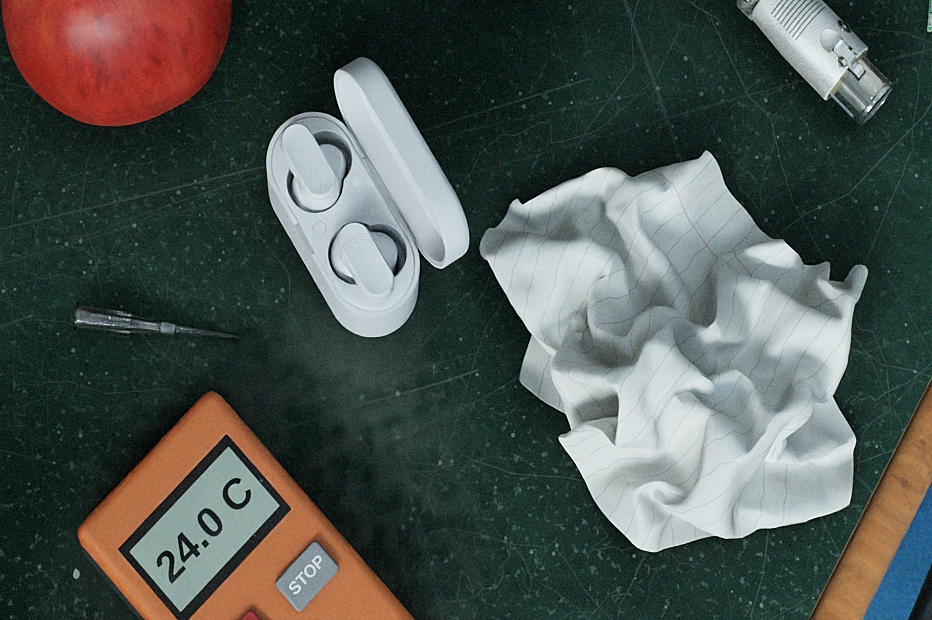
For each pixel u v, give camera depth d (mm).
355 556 811
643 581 833
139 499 812
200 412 819
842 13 879
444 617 828
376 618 806
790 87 872
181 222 855
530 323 839
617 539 836
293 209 829
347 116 838
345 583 808
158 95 825
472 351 848
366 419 842
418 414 843
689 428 826
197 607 805
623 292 845
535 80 870
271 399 842
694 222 855
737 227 857
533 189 861
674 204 849
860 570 836
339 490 836
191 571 807
